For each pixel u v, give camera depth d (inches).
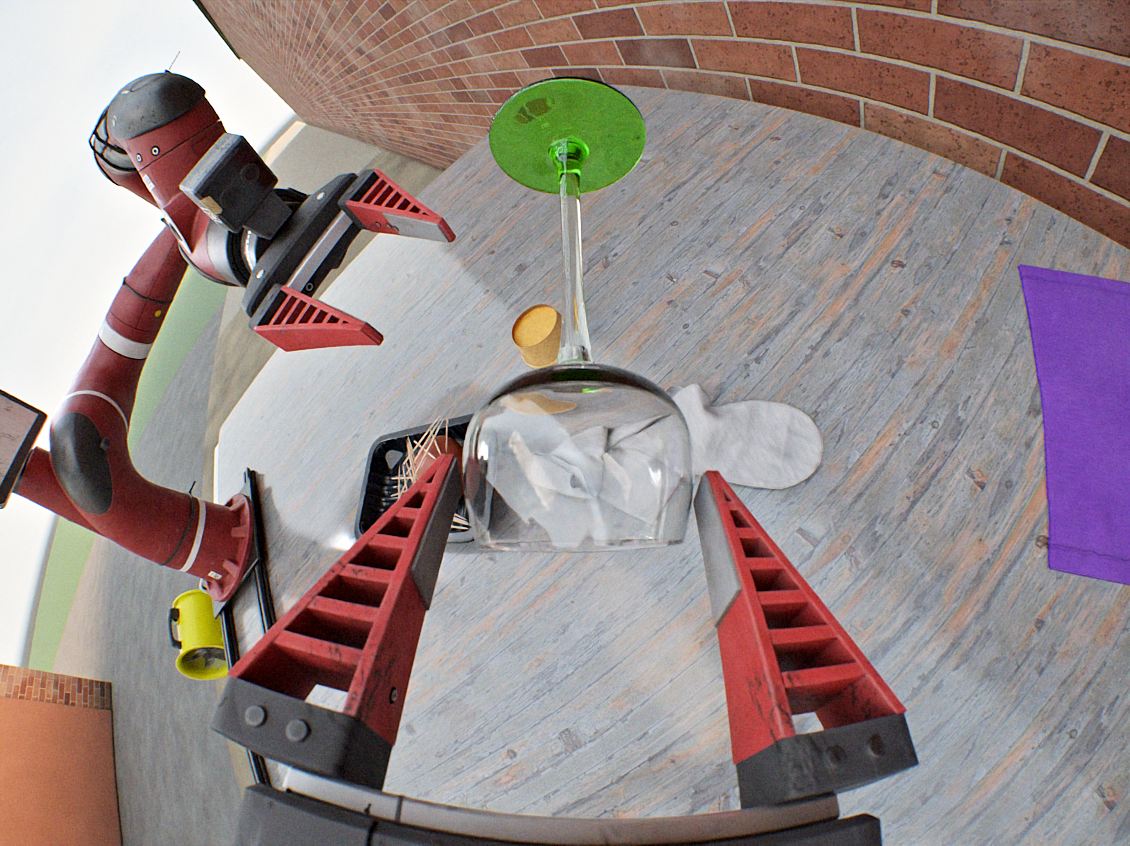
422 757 13.96
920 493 10.66
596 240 22.22
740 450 14.03
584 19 28.90
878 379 12.71
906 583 9.86
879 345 13.12
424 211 7.85
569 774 11.64
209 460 126.78
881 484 11.41
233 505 25.70
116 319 18.61
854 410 12.75
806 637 3.11
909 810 6.75
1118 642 5.41
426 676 15.60
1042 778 5.14
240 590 24.56
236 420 36.57
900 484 11.09
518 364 20.72
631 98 28.47
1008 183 13.65
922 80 13.75
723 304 16.91
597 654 13.26
